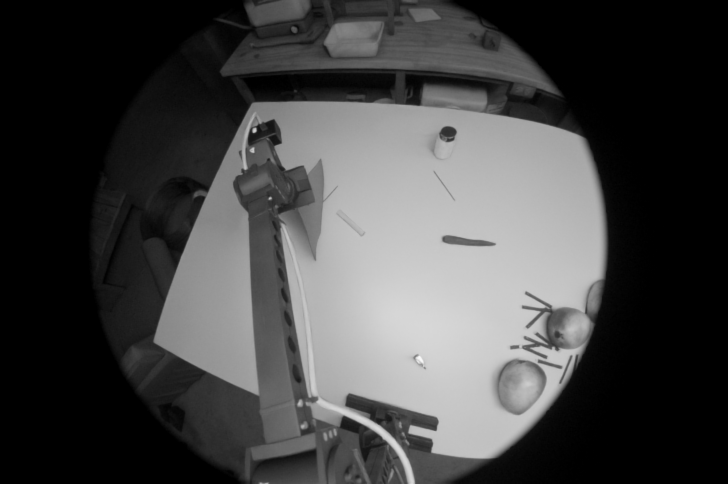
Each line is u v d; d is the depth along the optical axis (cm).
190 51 133.7
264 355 19.9
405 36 95.8
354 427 59.1
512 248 68.8
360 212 81.7
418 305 68.8
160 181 223.2
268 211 30.9
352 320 70.8
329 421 62.8
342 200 84.5
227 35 138.9
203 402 146.2
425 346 65.0
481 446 53.3
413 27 97.6
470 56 85.5
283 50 108.0
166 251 130.9
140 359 81.5
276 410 17.1
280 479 13.2
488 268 68.4
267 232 28.6
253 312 22.7
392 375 64.1
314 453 15.2
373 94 171.7
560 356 56.4
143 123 272.9
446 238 70.9
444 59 86.9
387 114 93.6
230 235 88.4
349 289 73.9
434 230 75.1
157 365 95.0
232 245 86.8
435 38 92.4
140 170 238.0
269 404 17.5
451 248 72.3
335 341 69.8
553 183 72.5
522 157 77.5
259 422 136.8
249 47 116.2
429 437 57.0
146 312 127.2
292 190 48.1
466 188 77.6
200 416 143.2
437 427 57.5
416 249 74.2
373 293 72.3
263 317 22.1
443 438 56.3
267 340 20.7
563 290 61.9
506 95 148.1
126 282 191.5
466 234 72.8
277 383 18.3
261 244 27.8
